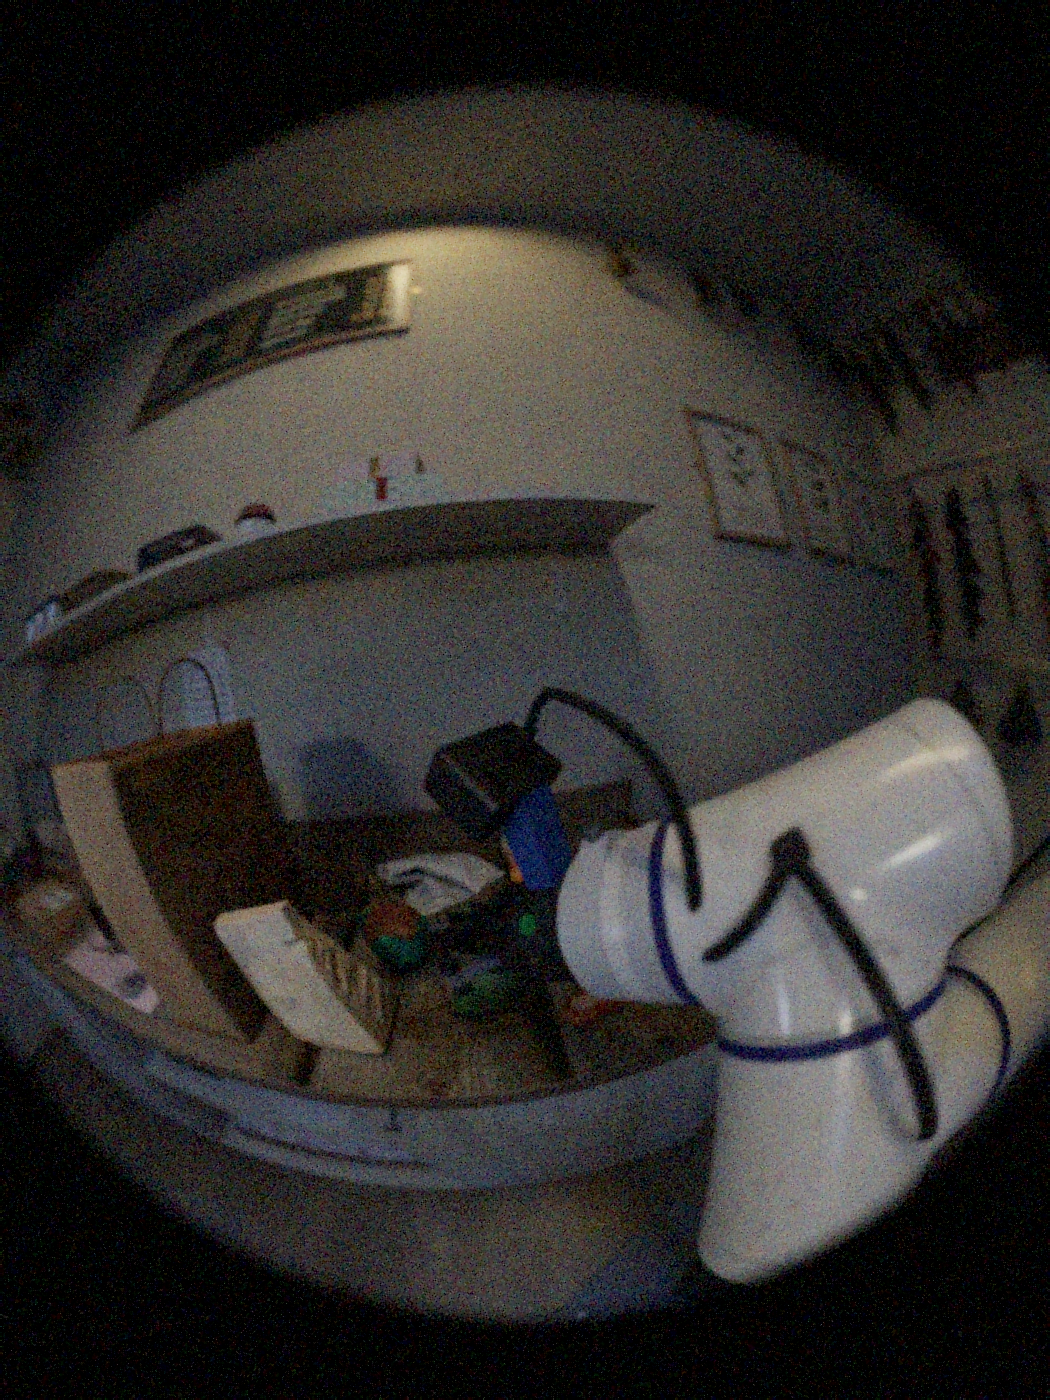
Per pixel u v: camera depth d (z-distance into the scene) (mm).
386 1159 297
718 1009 90
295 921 221
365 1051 205
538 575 687
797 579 808
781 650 814
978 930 51
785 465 774
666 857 127
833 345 758
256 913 216
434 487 467
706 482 713
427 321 559
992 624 569
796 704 843
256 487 555
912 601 972
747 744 819
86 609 316
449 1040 238
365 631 641
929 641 932
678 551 734
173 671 560
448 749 179
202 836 246
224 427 504
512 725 224
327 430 569
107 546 459
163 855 184
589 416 665
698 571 747
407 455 453
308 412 551
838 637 861
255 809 359
